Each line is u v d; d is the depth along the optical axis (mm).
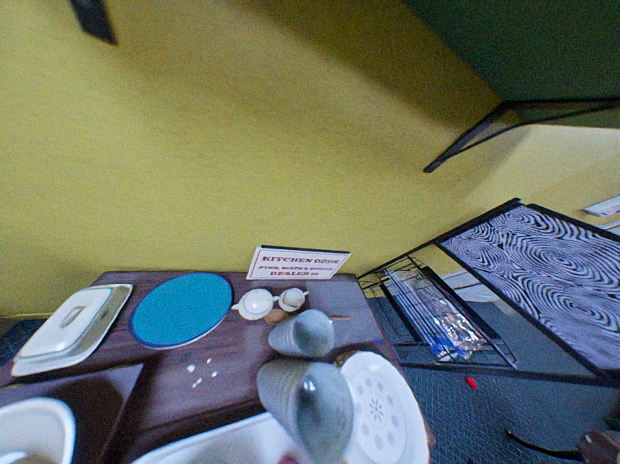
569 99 164
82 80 150
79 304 315
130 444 246
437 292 611
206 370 336
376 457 283
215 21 133
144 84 158
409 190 337
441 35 152
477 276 385
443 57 169
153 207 288
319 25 141
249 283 525
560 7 98
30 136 181
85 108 167
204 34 137
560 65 134
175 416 279
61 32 128
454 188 350
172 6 124
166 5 124
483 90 199
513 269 343
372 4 135
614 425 1253
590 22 99
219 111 183
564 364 1650
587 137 280
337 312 546
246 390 332
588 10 95
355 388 352
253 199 302
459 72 181
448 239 454
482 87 197
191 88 164
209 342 373
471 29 134
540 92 171
